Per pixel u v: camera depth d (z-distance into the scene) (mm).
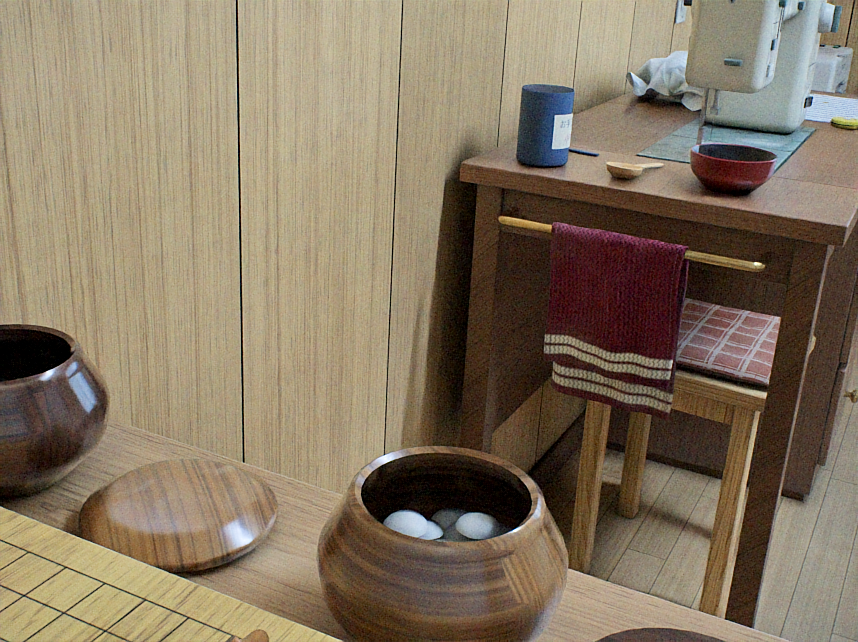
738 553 1420
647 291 1307
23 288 802
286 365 1169
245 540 575
